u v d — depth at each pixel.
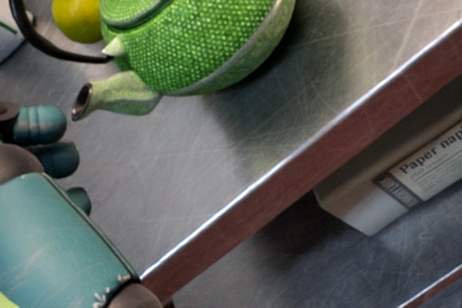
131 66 0.360
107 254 0.122
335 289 0.741
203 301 0.864
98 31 0.518
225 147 0.395
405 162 0.619
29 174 0.128
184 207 0.398
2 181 0.125
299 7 0.402
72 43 0.599
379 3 0.360
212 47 0.336
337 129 0.352
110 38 0.361
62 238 0.118
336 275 0.747
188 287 0.892
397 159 0.615
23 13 0.307
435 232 0.687
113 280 0.118
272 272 0.809
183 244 0.388
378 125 0.362
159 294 0.422
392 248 0.714
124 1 0.346
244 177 0.374
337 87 0.355
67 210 0.125
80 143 0.511
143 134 0.457
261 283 0.813
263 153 0.372
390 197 0.669
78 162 0.208
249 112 0.393
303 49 0.385
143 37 0.338
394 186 0.650
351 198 0.648
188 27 0.328
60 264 0.114
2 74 0.698
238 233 0.398
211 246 0.399
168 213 0.406
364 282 0.720
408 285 0.684
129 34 0.345
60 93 0.572
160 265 0.396
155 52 0.341
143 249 0.408
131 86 0.358
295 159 0.360
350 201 0.652
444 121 0.591
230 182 0.380
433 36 0.326
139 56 0.348
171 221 0.401
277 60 0.396
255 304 0.806
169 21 0.328
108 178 0.465
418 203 0.696
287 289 0.784
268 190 0.374
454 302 0.978
